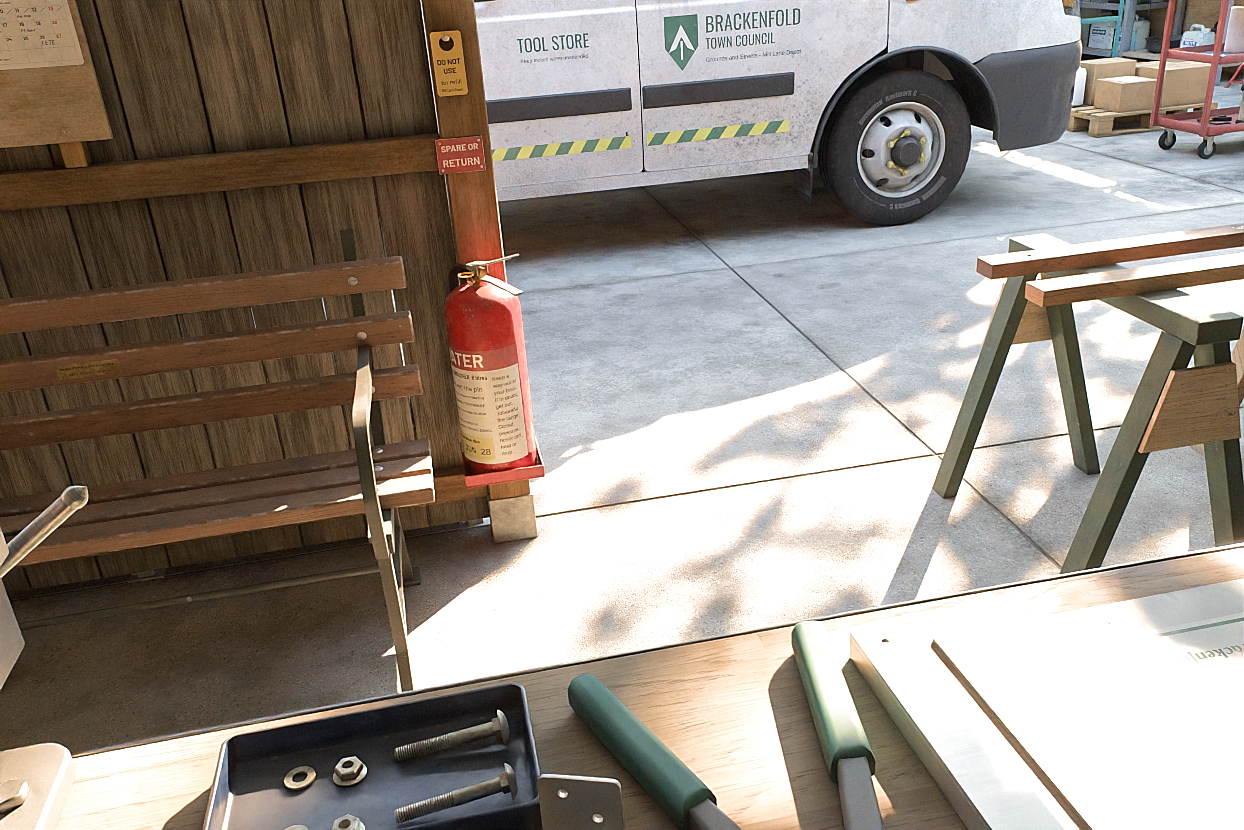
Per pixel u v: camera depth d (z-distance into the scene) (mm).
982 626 678
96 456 2342
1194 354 2032
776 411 3161
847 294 4116
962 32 4611
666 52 4381
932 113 4804
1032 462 2768
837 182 4830
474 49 2110
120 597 2453
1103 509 2089
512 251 5013
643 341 3783
